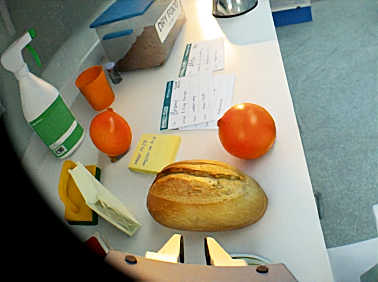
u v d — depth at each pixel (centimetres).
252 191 24.0
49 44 46.2
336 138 134.9
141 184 30.0
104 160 33.9
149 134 38.1
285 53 220.3
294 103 166.6
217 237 22.7
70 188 25.3
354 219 88.9
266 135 30.8
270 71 51.3
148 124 41.9
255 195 23.9
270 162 32.6
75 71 53.9
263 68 52.6
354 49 207.3
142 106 46.7
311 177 115.5
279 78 48.9
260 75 50.7
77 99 50.8
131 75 57.7
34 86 29.4
